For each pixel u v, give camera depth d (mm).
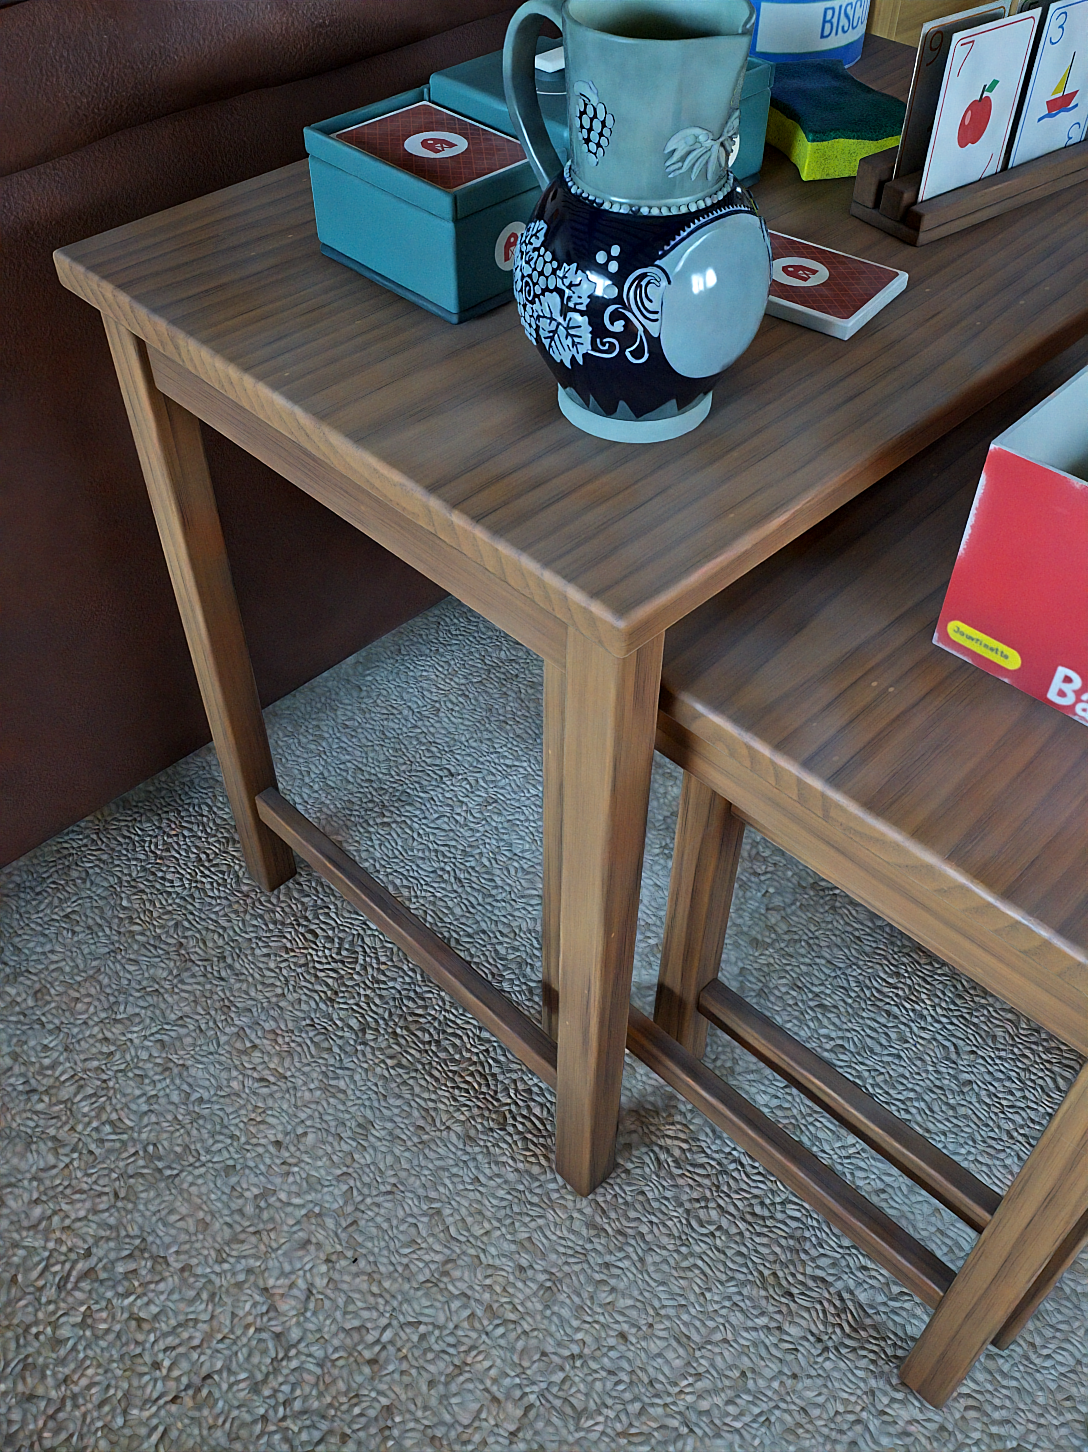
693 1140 882
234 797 953
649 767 570
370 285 634
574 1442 754
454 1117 893
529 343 597
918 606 592
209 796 1093
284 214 687
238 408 639
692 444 541
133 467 845
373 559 1065
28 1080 912
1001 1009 953
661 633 512
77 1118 892
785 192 706
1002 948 519
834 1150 877
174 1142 880
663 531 501
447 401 563
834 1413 764
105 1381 776
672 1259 826
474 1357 786
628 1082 912
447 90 629
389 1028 941
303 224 679
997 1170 868
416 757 1124
